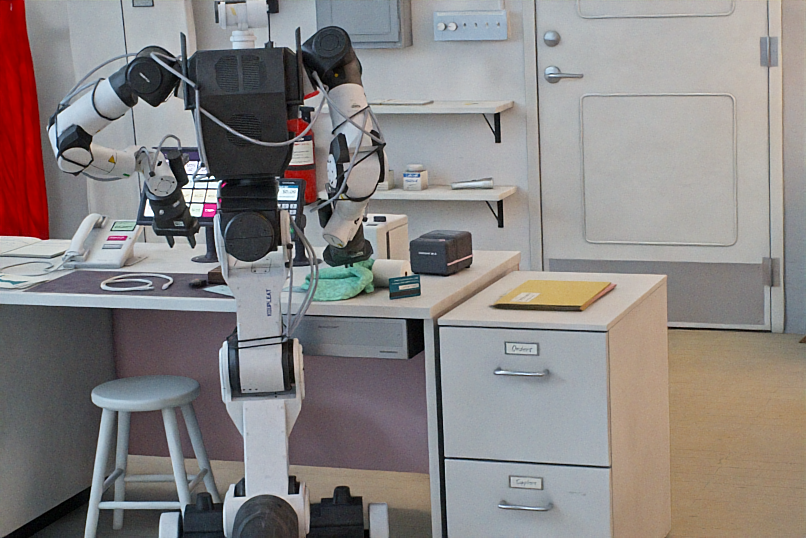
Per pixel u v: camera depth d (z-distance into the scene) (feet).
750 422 21.788
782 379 23.543
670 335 26.006
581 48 26.068
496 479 16.461
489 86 26.600
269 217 15.554
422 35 26.786
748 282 25.890
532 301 16.608
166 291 17.453
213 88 15.338
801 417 21.896
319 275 17.134
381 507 17.228
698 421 21.916
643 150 26.040
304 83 15.824
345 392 19.411
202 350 19.860
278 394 16.572
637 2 25.705
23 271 18.678
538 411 16.224
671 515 18.775
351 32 26.662
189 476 18.801
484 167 26.835
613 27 25.872
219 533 17.023
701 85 25.623
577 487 16.231
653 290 17.294
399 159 27.229
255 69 16.290
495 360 16.268
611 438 16.126
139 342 20.087
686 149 25.844
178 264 18.688
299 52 15.606
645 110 25.932
